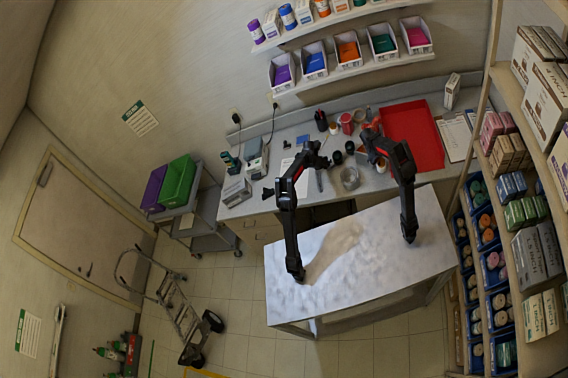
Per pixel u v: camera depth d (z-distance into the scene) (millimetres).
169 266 3054
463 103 1171
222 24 1194
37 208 1652
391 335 1627
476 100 1130
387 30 1105
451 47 1069
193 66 1418
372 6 871
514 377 565
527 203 530
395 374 1483
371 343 1672
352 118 1502
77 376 1768
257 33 1080
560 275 395
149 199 2143
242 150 1873
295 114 1648
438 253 931
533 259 451
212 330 2140
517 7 545
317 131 1603
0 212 1166
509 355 561
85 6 936
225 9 1122
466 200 1011
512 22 628
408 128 1289
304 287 1168
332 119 1591
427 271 926
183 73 1458
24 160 1486
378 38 1114
